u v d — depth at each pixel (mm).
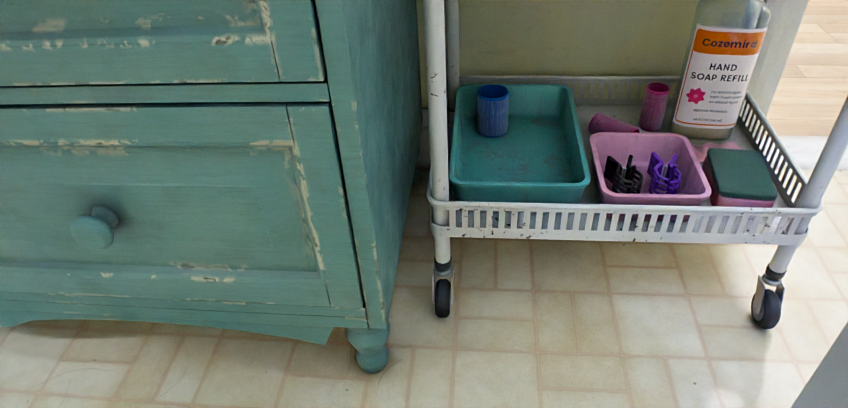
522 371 692
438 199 657
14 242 594
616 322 739
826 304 740
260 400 681
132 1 413
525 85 843
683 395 654
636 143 745
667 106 874
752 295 759
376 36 526
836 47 1294
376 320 616
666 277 793
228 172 507
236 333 760
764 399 643
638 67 868
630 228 673
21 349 757
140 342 756
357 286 580
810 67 1227
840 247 816
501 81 879
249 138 476
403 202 734
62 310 664
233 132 474
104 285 621
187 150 500
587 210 640
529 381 681
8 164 528
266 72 435
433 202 655
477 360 708
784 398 643
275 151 492
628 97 874
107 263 609
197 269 598
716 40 709
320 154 479
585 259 828
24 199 550
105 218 542
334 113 456
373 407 666
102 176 523
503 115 807
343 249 548
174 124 474
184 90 456
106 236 528
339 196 507
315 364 716
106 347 753
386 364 711
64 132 491
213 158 502
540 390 671
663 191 716
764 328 702
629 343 713
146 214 546
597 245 848
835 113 1084
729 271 794
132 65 442
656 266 809
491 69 895
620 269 809
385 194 596
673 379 671
